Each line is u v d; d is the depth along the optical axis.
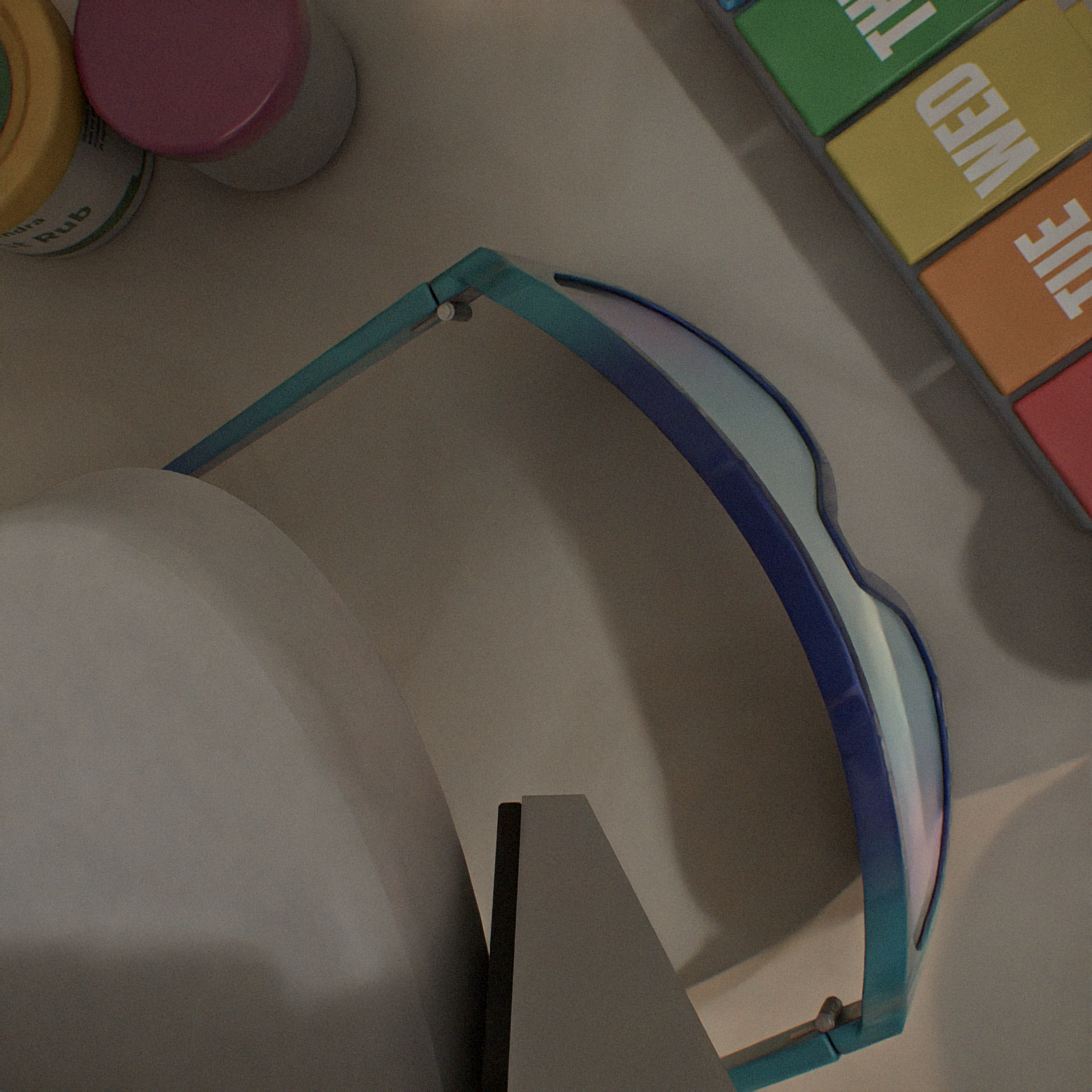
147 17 0.253
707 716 0.278
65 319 0.300
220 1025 0.103
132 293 0.298
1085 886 0.266
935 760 0.259
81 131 0.266
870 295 0.271
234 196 0.294
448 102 0.285
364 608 0.290
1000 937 0.269
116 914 0.103
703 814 0.278
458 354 0.286
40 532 0.106
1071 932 0.266
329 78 0.269
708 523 0.277
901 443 0.271
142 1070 0.104
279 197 0.292
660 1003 0.098
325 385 0.264
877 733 0.214
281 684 0.104
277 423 0.272
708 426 0.218
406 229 0.287
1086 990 0.266
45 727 0.104
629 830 0.281
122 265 0.298
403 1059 0.103
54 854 0.104
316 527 0.291
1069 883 0.266
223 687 0.103
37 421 0.302
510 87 0.283
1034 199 0.242
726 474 0.217
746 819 0.277
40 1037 0.105
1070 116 0.240
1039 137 0.241
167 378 0.297
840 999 0.274
